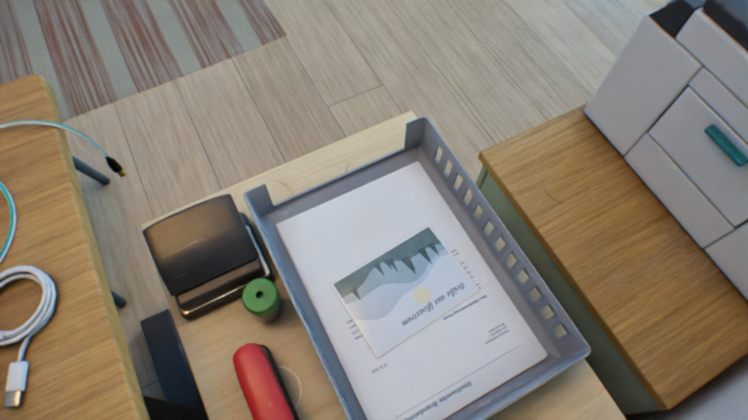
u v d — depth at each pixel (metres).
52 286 0.419
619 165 0.717
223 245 0.536
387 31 1.602
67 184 0.475
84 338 0.408
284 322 0.559
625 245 0.658
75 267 0.436
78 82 1.468
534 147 0.727
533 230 0.676
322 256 0.588
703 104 0.561
